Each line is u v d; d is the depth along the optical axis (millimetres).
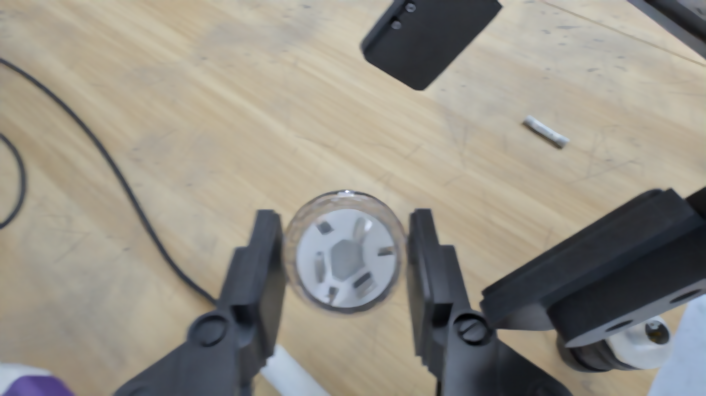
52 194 298
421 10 124
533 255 250
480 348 95
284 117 311
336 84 321
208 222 278
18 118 333
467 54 323
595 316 72
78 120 322
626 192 262
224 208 281
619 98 293
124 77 343
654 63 304
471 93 306
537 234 255
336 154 293
